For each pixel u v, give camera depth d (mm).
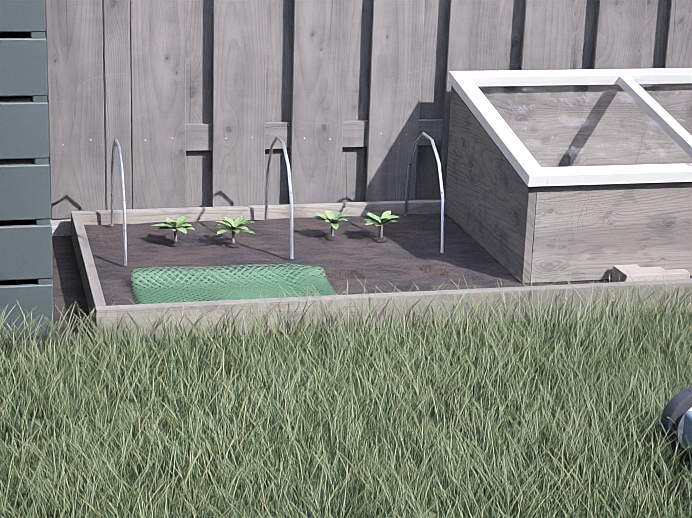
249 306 3309
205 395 2927
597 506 2511
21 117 3113
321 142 4088
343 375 3113
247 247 3808
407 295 3391
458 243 3895
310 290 3450
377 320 3391
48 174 3161
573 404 2916
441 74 4148
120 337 3174
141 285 3449
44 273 3221
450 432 2856
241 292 3449
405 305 3396
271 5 3982
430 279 3601
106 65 3892
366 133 4128
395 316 3398
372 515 2497
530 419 2776
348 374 2981
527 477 2681
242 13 3935
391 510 2514
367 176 4148
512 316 3442
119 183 3991
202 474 2520
